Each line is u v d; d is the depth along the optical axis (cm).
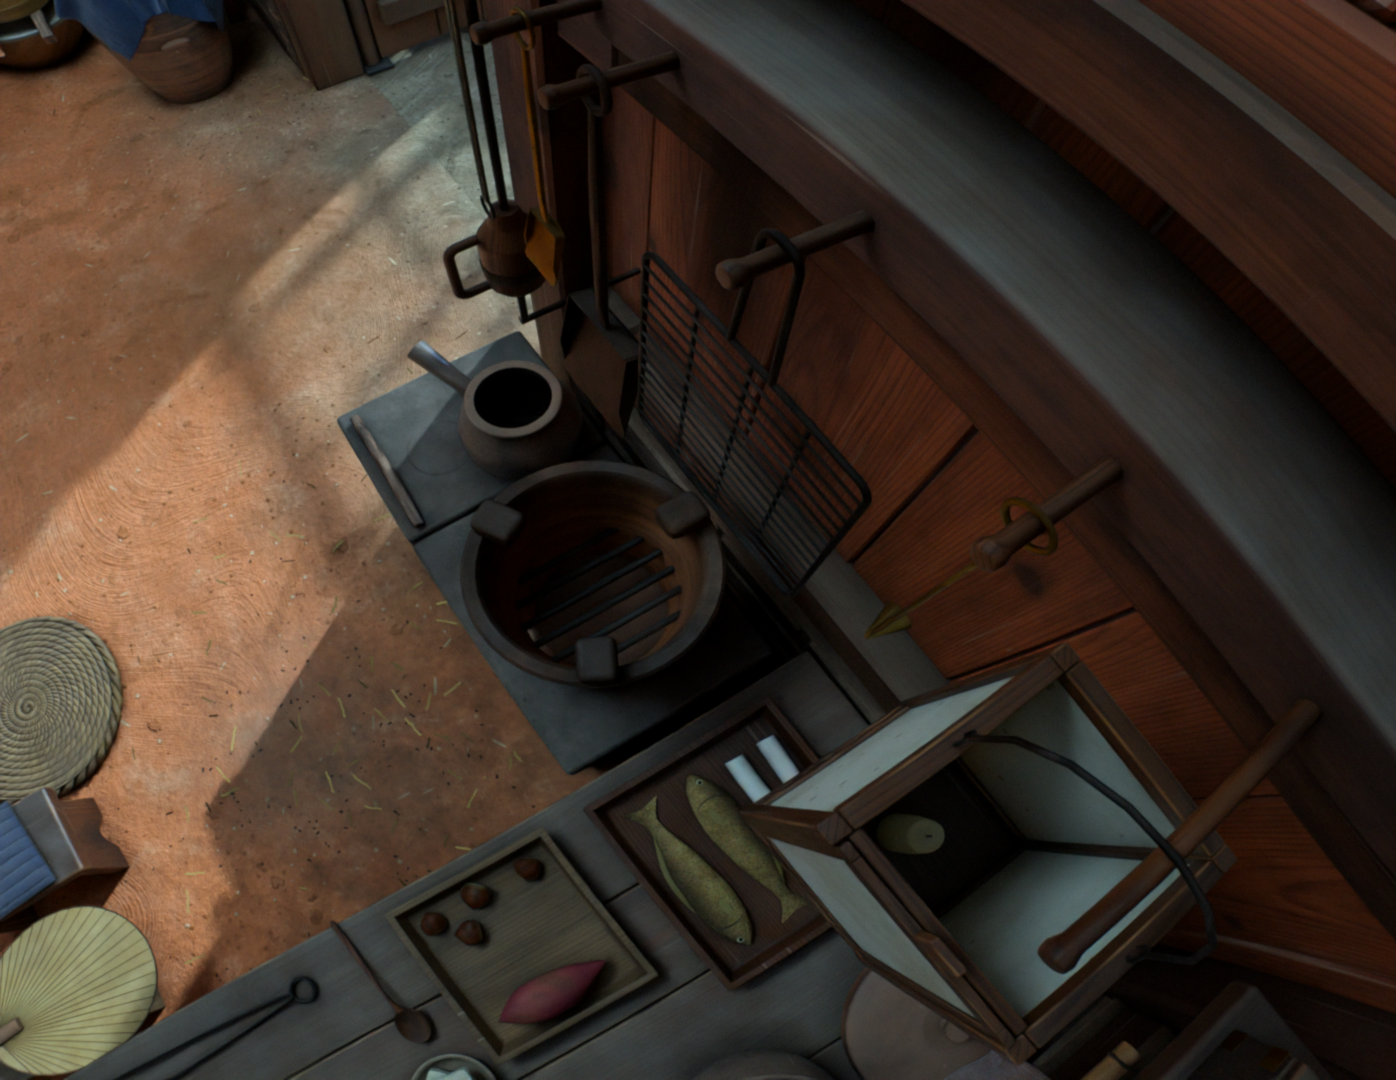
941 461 64.5
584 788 89.1
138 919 108.7
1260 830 52.8
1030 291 32.2
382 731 127.3
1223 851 35.5
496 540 78.3
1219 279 33.5
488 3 66.3
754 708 92.0
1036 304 32.0
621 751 130.9
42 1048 88.2
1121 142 22.7
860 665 93.2
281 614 132.8
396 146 179.8
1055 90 23.4
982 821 57.9
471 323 160.4
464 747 128.1
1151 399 30.8
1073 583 58.5
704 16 38.2
